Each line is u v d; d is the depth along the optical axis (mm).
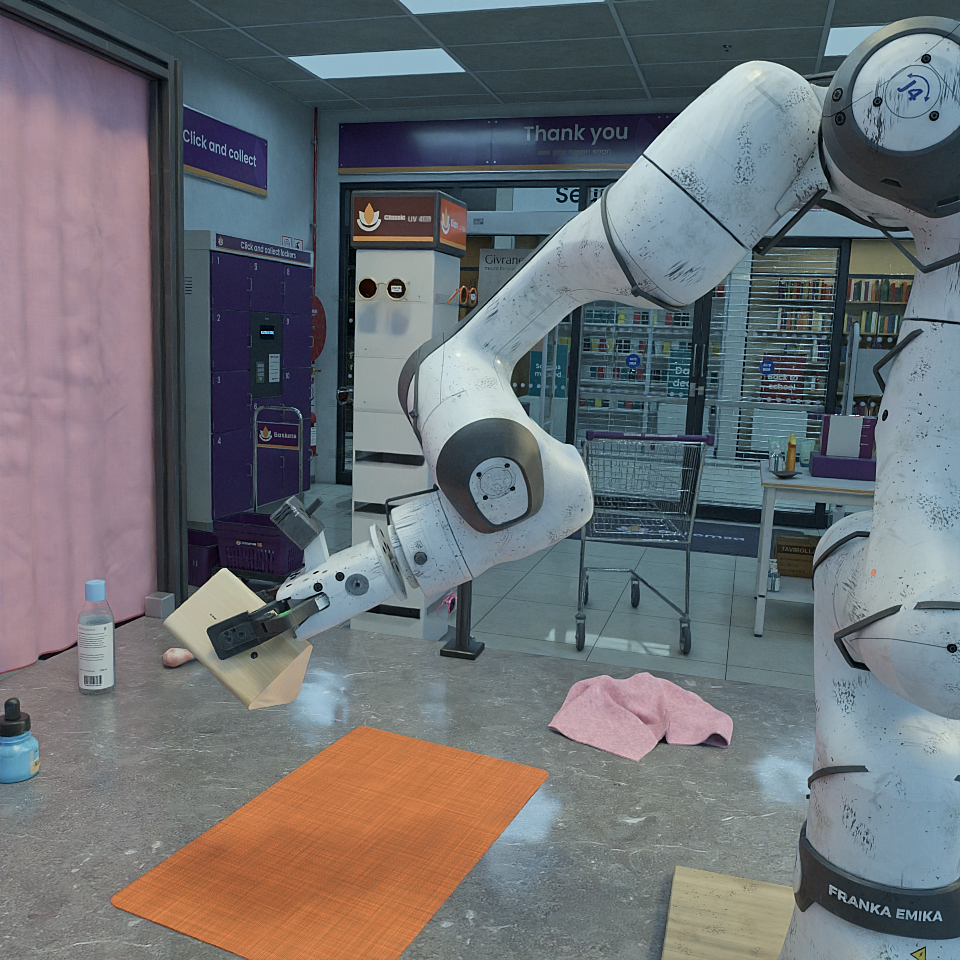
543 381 6769
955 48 525
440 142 7642
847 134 556
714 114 634
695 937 787
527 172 7486
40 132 1316
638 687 1265
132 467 1586
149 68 1461
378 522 2019
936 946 631
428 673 1409
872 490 4165
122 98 1485
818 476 4481
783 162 631
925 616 541
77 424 1443
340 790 1036
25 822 944
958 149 533
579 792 1055
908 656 547
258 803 1000
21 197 1296
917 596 548
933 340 595
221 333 5892
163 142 1531
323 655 1469
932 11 5044
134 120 1512
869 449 4477
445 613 2060
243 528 4701
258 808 989
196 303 5784
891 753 636
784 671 3983
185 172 6150
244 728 1189
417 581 802
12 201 1274
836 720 671
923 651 540
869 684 676
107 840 918
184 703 1260
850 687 678
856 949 642
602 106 7240
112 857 889
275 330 6554
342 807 999
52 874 857
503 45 5964
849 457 4483
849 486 4218
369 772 1081
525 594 5032
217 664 797
